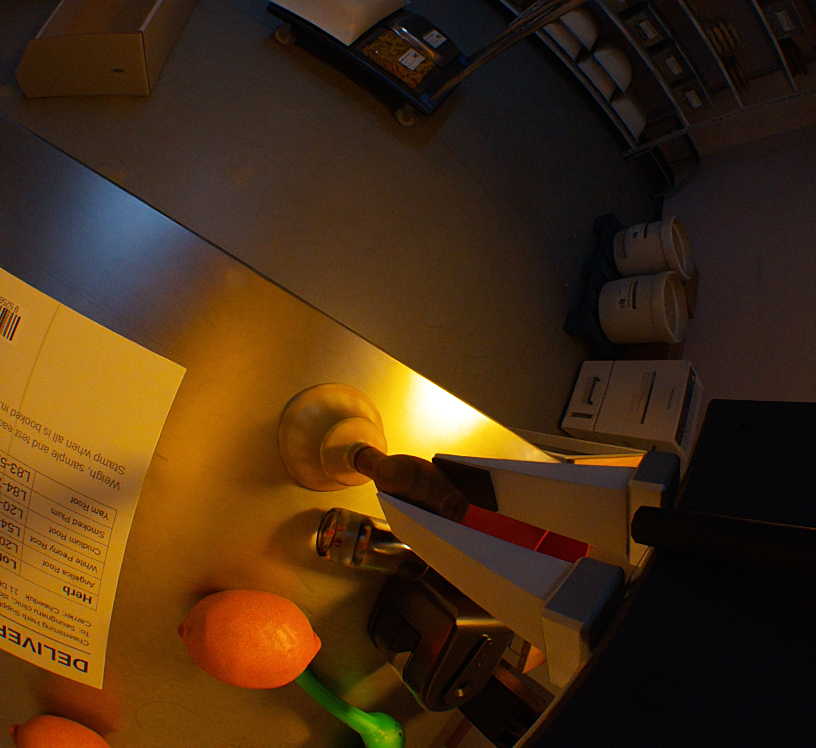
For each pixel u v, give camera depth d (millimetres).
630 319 1441
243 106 940
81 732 121
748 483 59
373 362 279
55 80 530
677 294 1462
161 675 188
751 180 1568
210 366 221
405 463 146
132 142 777
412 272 1266
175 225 204
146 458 198
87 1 536
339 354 266
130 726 163
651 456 93
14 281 145
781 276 1267
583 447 814
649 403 1269
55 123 622
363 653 276
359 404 256
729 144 1771
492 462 135
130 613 183
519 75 1571
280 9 784
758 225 1462
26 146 135
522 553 83
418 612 241
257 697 225
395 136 1219
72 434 172
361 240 1171
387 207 1213
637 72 1728
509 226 1494
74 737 111
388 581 285
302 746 241
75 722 128
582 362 1749
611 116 1831
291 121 1026
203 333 218
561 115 1733
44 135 610
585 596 59
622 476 97
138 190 810
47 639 142
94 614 167
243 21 883
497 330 1460
